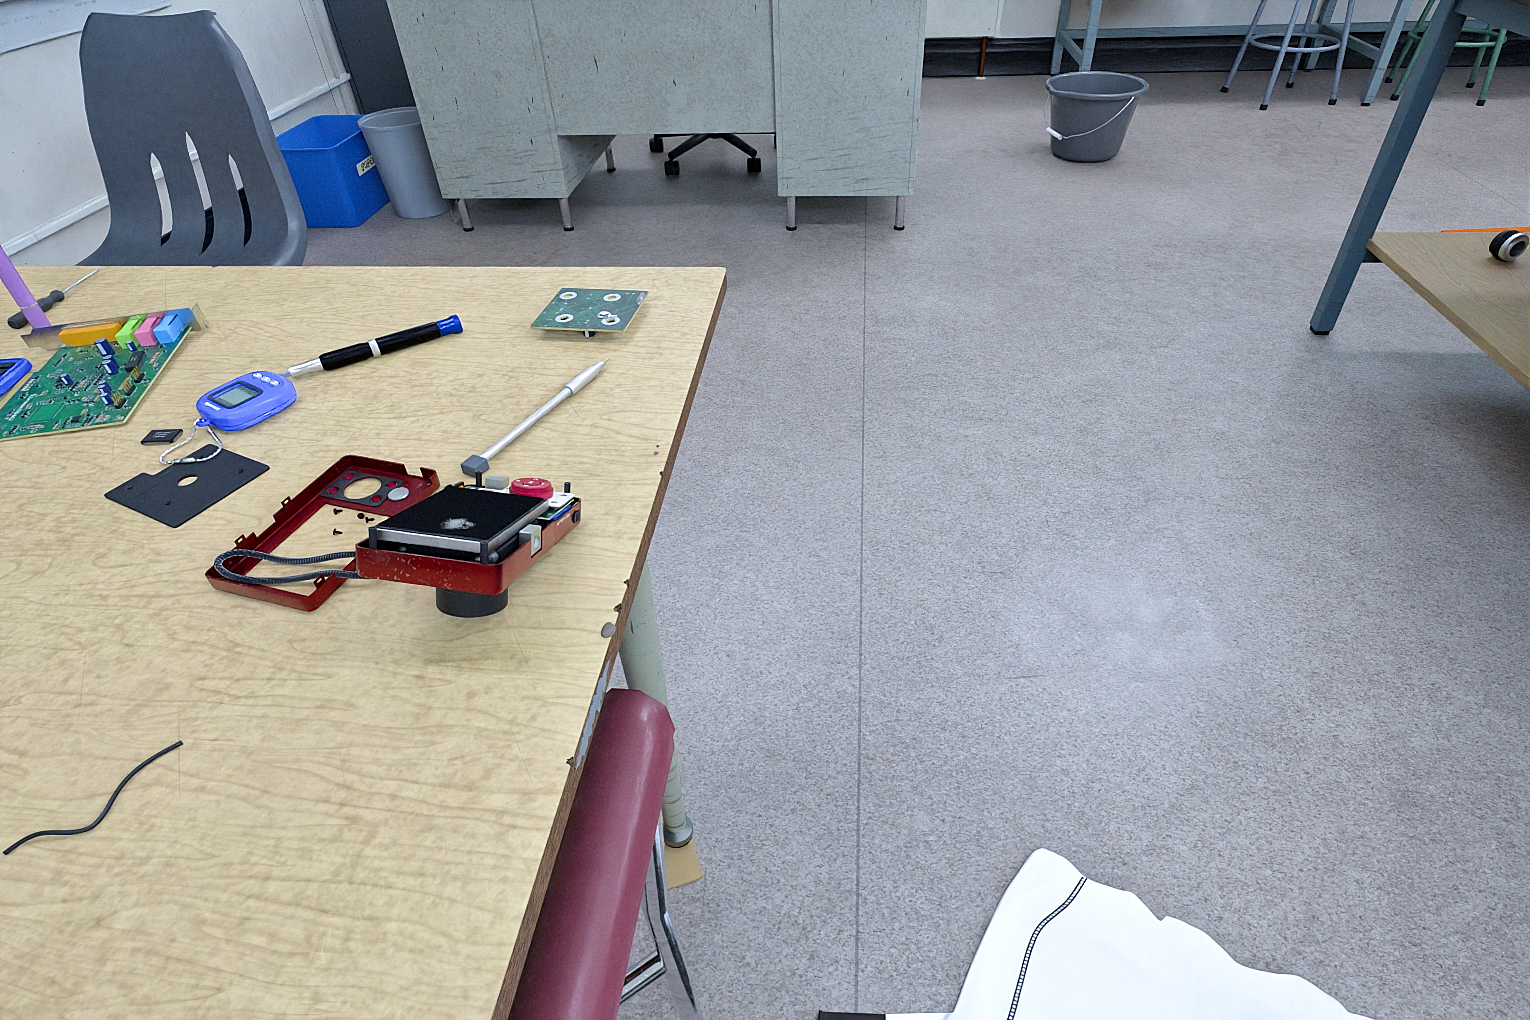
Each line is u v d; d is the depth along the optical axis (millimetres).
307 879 300
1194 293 2230
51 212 2069
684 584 1455
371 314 652
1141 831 1076
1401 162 1772
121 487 485
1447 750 1150
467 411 538
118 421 537
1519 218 2529
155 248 1542
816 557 1495
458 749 341
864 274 2399
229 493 478
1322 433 1725
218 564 414
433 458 499
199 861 307
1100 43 3966
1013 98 3768
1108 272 2349
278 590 413
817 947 981
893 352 2049
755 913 1015
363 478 484
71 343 617
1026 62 4042
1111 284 2290
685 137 3498
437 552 364
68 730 355
